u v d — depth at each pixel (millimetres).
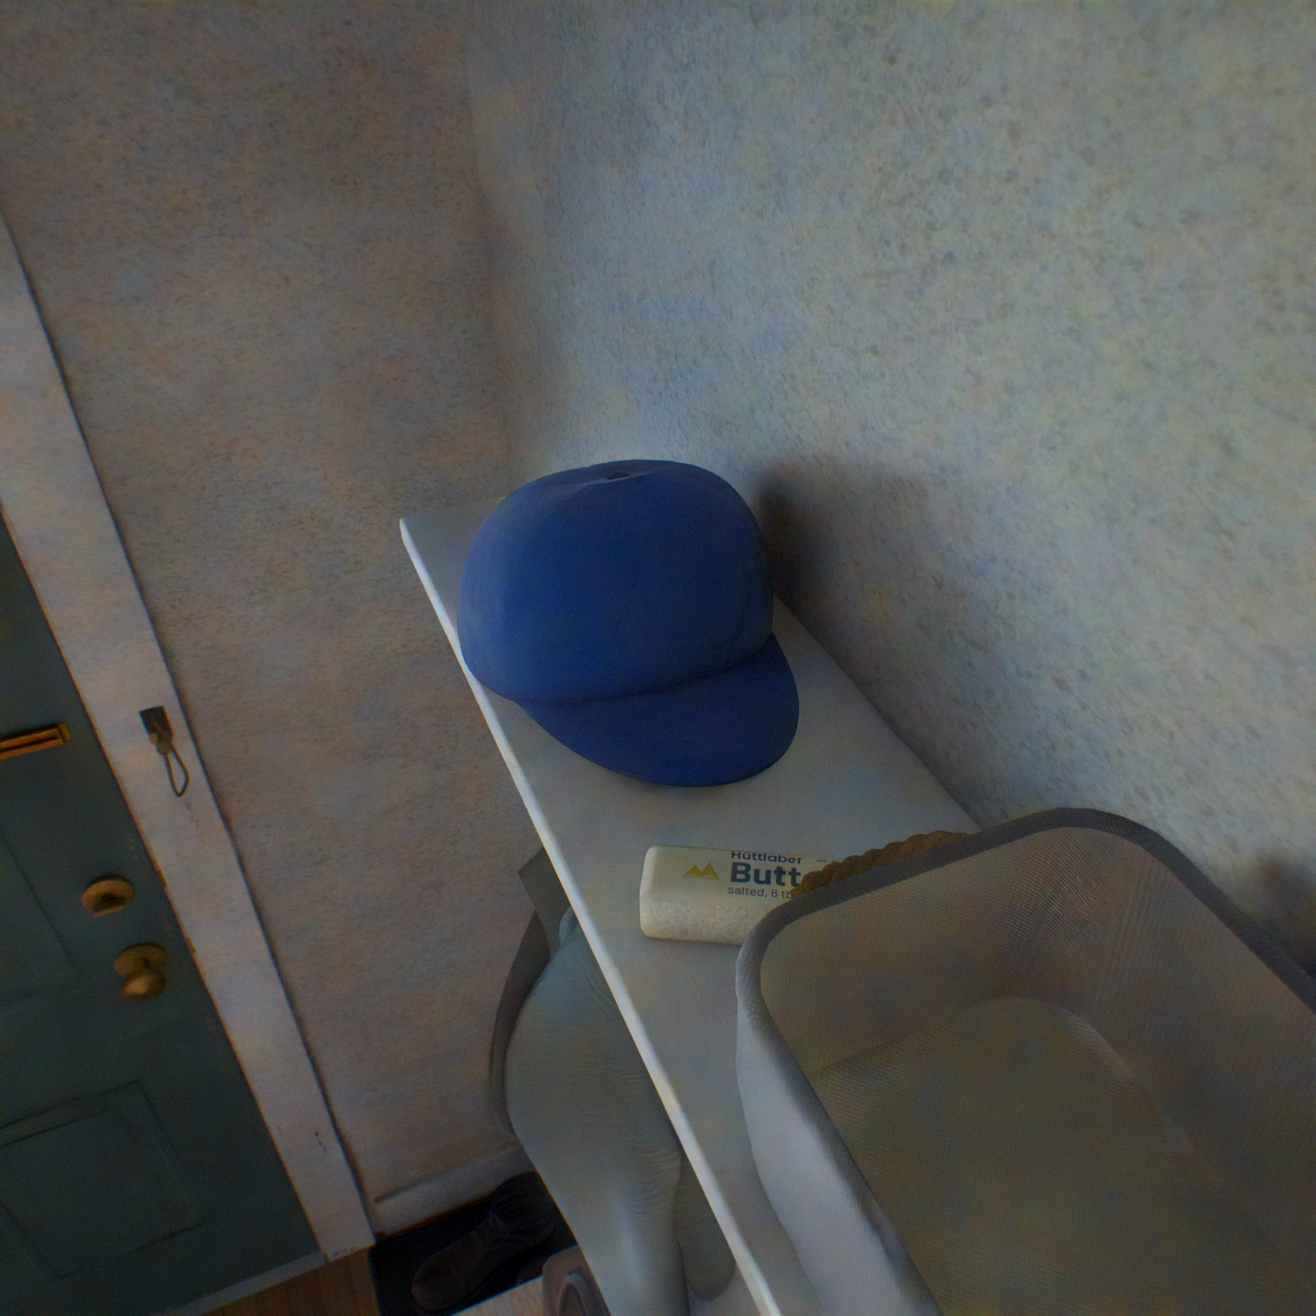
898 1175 417
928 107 460
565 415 1057
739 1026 376
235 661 1339
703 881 491
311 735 1446
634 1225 1148
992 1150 425
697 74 638
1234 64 328
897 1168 419
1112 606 434
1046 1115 436
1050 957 460
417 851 1643
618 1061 1027
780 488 675
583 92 807
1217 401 364
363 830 1577
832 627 659
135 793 1368
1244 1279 389
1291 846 383
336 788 1513
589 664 593
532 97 912
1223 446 366
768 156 588
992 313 455
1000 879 428
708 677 613
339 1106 1923
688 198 691
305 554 1294
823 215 554
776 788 581
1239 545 371
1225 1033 397
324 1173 1986
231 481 1209
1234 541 372
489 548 614
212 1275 2075
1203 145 345
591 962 968
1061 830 423
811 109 540
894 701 613
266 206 1066
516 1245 2112
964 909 429
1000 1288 387
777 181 586
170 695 1308
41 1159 1707
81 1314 1985
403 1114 2011
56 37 930
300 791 1492
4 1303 1881
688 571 582
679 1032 471
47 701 1277
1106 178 383
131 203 1021
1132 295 386
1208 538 382
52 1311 1946
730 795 578
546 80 872
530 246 1023
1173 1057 424
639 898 526
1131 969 436
